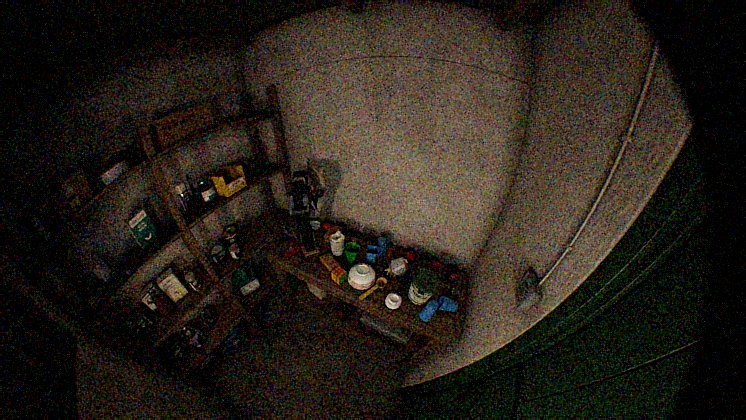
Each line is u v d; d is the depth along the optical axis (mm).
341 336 1448
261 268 1606
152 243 682
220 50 584
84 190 268
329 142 893
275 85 793
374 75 515
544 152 154
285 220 1368
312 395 1078
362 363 1231
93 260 463
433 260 905
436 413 417
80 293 360
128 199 600
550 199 159
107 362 304
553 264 139
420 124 558
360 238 1130
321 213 1283
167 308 757
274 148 1145
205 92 705
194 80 602
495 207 513
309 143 969
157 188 712
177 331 1060
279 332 1542
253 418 923
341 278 873
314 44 509
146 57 285
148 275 811
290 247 1141
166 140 513
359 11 280
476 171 505
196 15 203
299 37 500
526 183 280
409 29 265
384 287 839
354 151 846
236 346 1401
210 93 734
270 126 1033
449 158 565
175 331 1044
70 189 208
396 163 751
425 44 285
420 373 794
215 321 1192
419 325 669
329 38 456
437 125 511
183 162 819
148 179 671
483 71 217
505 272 379
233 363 1313
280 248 1153
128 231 646
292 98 811
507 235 414
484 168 469
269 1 248
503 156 371
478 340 398
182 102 629
